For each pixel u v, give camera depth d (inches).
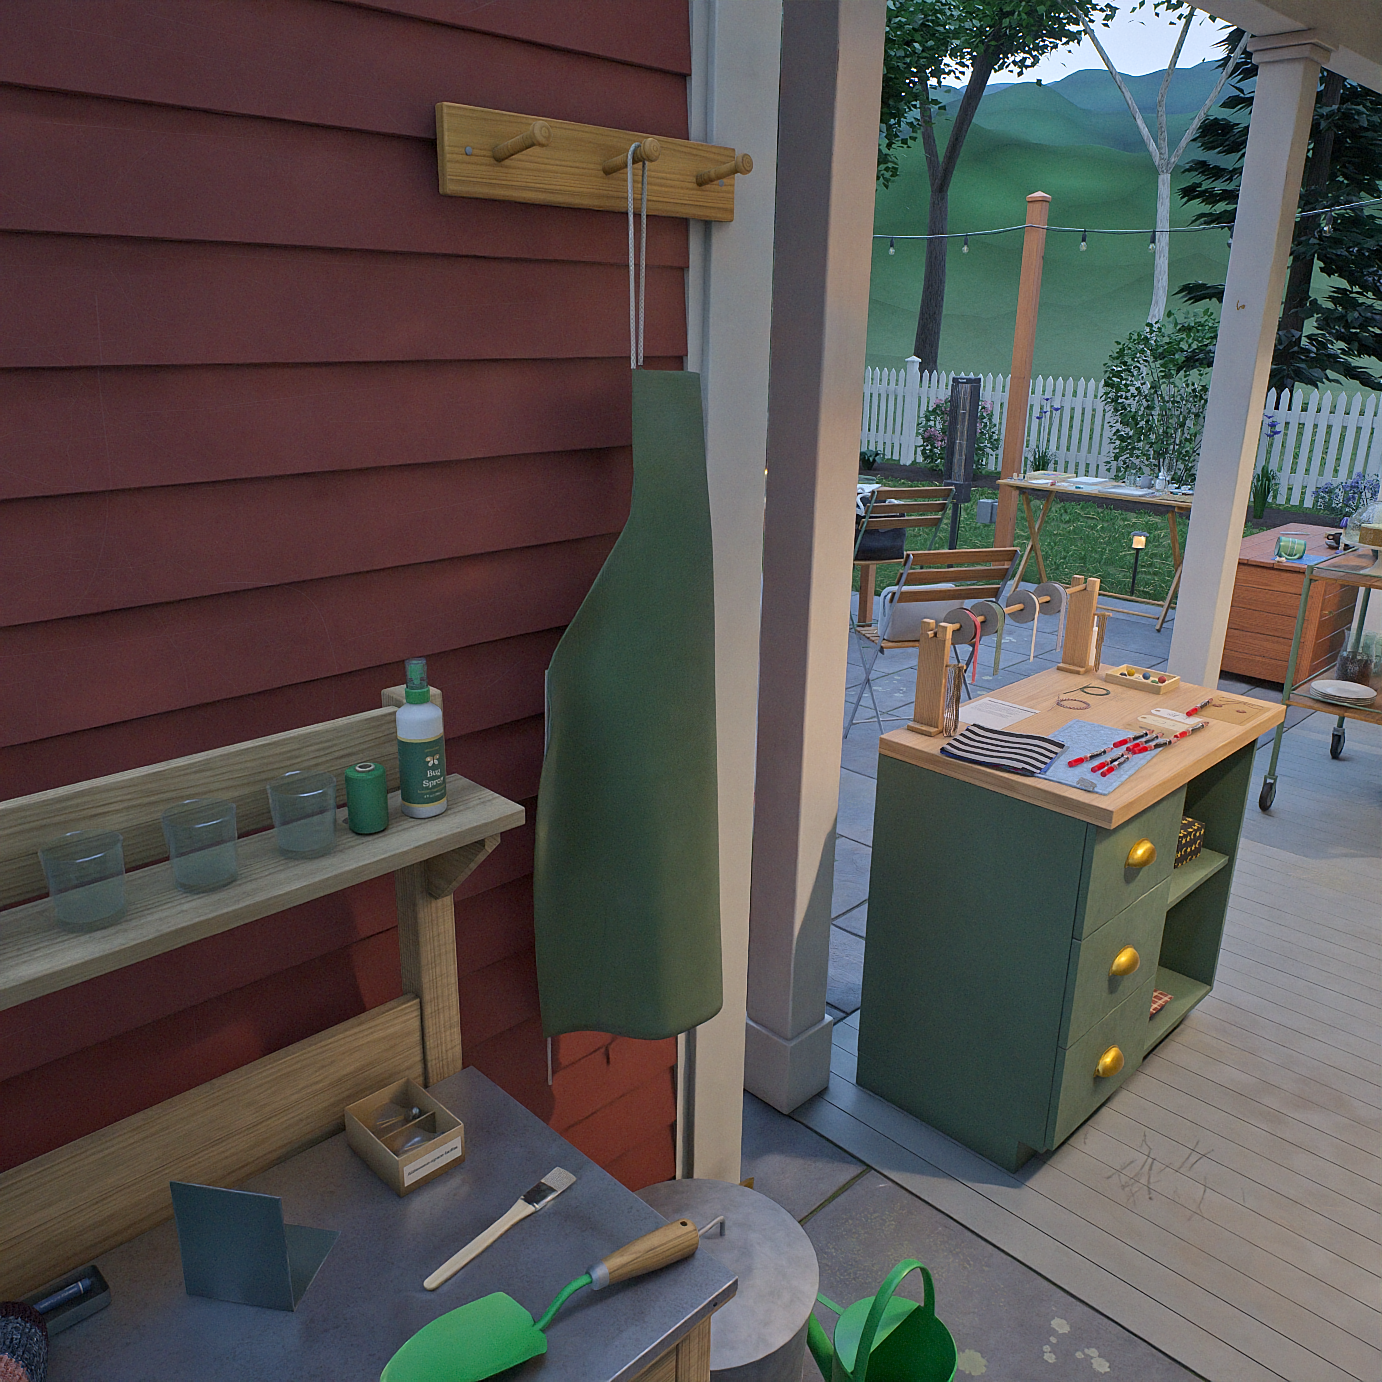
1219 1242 80.67
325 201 40.91
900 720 184.60
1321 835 145.30
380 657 46.72
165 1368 36.10
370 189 42.03
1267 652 200.71
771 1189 84.94
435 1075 49.60
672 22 49.88
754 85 53.11
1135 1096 95.77
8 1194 37.82
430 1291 39.08
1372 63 130.42
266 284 40.23
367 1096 46.04
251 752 40.27
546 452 50.29
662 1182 63.44
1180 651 139.44
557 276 48.85
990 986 84.64
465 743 51.15
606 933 55.13
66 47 34.32
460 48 43.37
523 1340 36.79
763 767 86.89
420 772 41.64
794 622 81.57
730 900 66.33
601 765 52.95
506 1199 43.19
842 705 85.69
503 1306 37.87
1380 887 132.06
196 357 38.93
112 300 36.85
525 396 49.00
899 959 90.49
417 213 43.48
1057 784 78.61
